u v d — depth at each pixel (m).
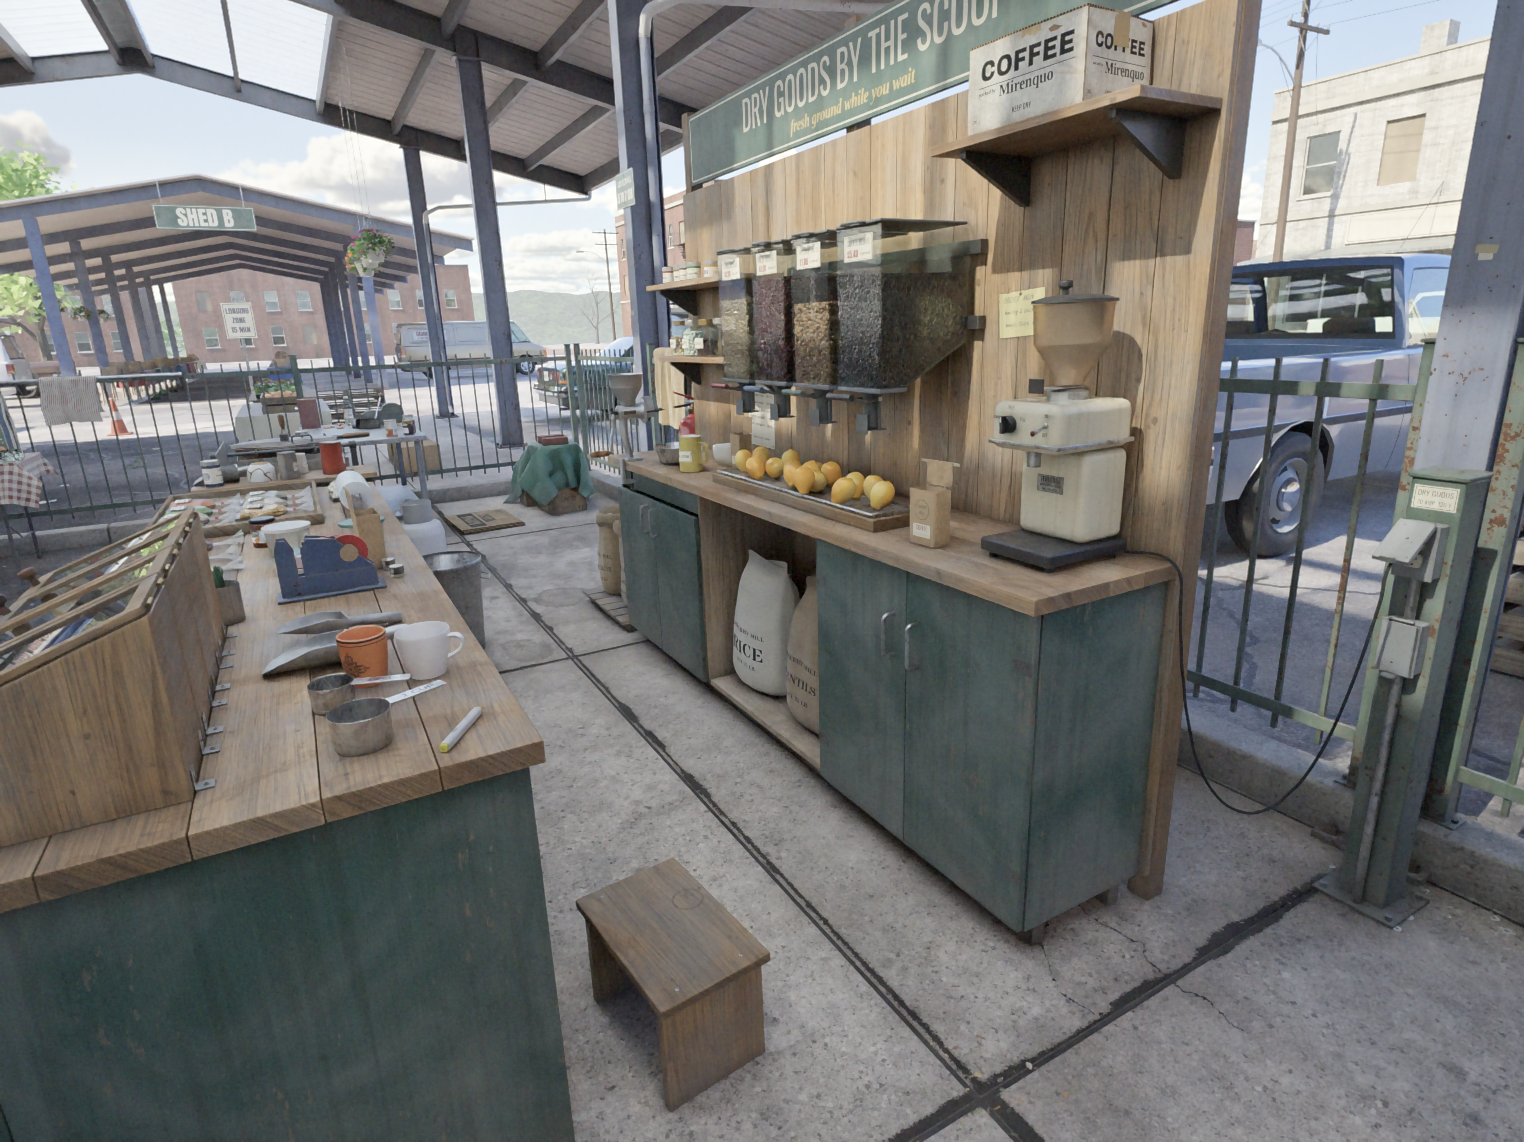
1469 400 1.871
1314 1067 1.585
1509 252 1.770
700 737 2.954
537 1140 1.327
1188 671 2.680
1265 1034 1.661
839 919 2.025
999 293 2.126
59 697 0.941
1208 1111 1.505
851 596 2.211
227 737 1.195
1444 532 1.729
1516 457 1.854
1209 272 1.644
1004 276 2.102
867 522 2.169
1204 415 1.735
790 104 2.796
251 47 11.368
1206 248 1.639
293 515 2.691
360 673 1.335
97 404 5.945
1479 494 1.740
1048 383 2.035
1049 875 1.854
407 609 1.736
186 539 1.363
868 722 2.237
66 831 0.974
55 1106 0.974
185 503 2.799
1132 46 1.628
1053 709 1.731
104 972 0.969
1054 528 1.847
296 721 1.238
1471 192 1.809
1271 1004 1.733
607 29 9.131
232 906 1.023
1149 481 1.834
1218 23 1.551
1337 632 2.270
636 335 6.182
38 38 11.074
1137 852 2.014
